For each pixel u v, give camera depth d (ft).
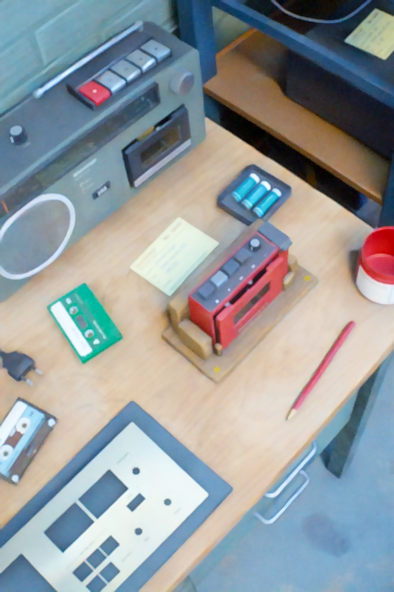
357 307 3.107
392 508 5.347
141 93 3.030
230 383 2.977
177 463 2.801
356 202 4.276
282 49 4.209
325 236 3.305
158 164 3.419
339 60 3.198
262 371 2.992
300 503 5.438
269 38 4.269
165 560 2.611
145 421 2.900
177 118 3.298
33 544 2.628
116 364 3.061
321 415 2.873
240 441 2.847
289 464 2.853
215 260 2.991
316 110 3.847
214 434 2.870
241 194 3.403
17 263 3.141
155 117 3.230
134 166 3.292
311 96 3.794
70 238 3.328
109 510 2.690
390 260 3.208
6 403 3.007
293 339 3.055
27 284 3.302
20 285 3.264
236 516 2.700
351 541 5.249
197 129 3.531
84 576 2.597
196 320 2.934
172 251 3.321
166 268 3.277
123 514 2.683
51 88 3.082
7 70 3.276
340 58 3.205
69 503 2.701
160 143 3.512
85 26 3.481
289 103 3.973
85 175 3.124
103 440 2.872
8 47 3.205
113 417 2.940
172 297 3.206
